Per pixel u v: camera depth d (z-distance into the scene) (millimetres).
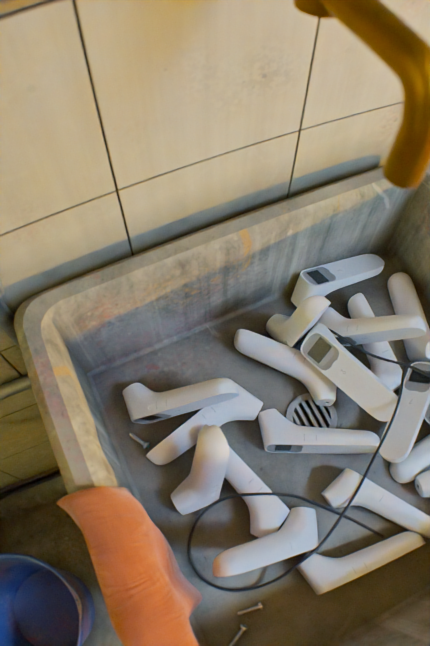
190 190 504
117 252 538
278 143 499
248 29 361
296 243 575
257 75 407
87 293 489
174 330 628
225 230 521
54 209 440
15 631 959
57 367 454
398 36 205
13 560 878
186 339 644
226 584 506
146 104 385
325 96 465
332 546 524
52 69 320
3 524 1097
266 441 551
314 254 620
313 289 624
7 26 276
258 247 544
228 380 531
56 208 440
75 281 493
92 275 496
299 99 455
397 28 205
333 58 424
